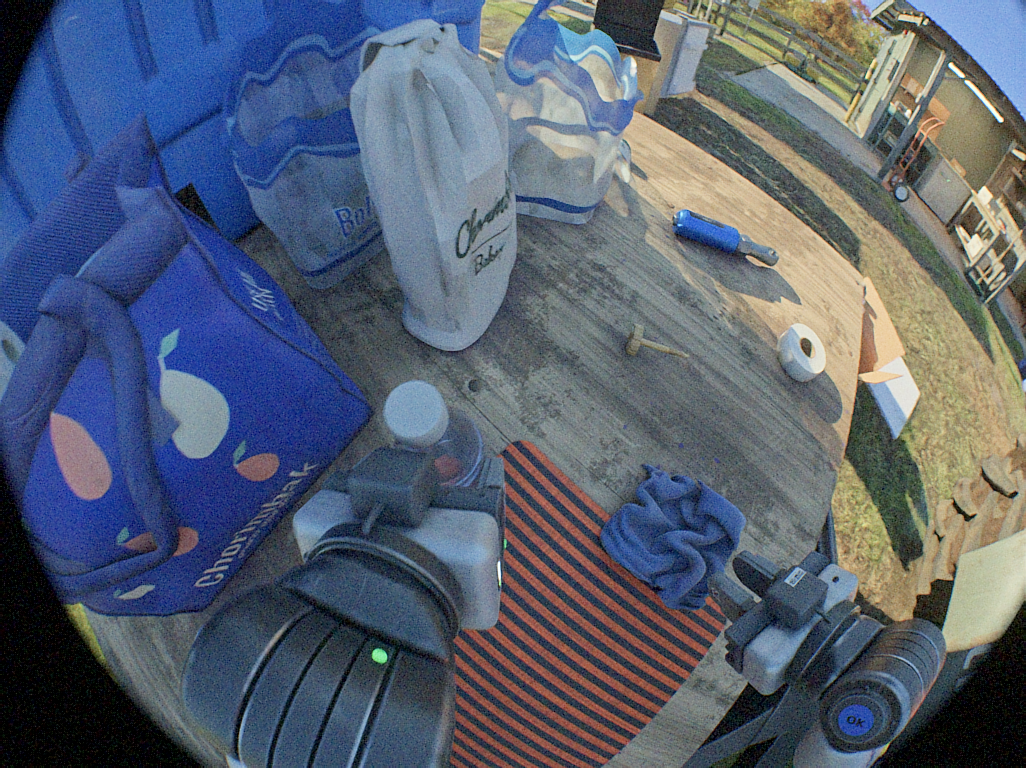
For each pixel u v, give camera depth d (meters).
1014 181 1.491
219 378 0.153
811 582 0.136
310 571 0.082
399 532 0.119
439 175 0.255
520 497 0.319
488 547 0.120
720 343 0.460
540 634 0.239
